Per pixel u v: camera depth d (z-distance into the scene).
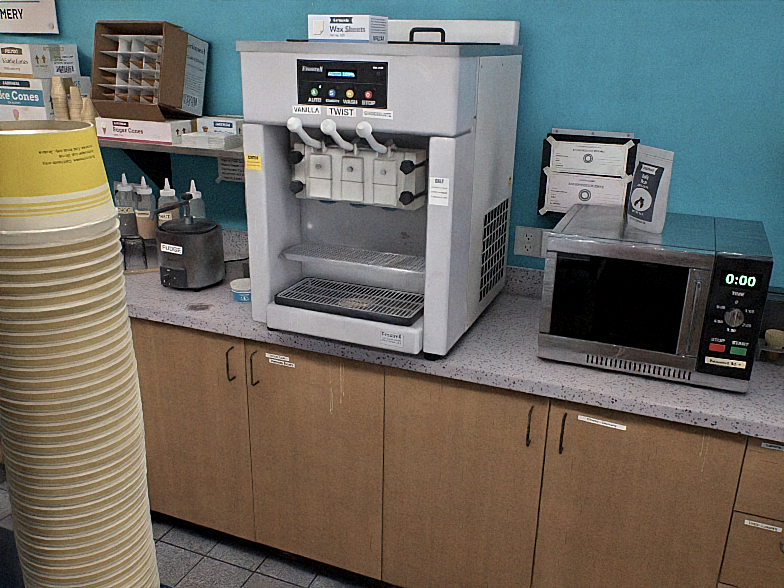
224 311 2.281
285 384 2.204
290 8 2.491
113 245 0.522
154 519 2.732
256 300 2.093
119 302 0.538
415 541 2.197
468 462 2.036
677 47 2.073
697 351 1.772
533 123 2.294
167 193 2.657
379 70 1.738
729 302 1.709
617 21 2.112
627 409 1.781
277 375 2.205
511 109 2.191
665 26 2.068
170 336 2.326
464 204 1.873
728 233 1.877
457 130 1.732
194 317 2.232
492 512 2.056
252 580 2.434
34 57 2.660
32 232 0.466
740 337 1.724
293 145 2.055
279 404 2.238
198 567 2.489
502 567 2.102
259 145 1.931
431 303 1.877
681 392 1.805
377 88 1.754
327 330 1.993
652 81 2.125
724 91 2.061
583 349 1.882
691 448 1.774
